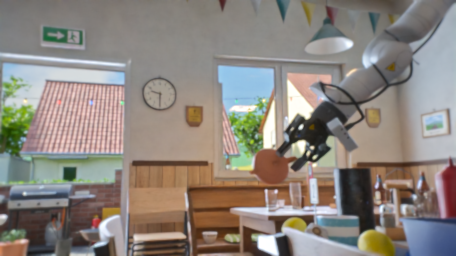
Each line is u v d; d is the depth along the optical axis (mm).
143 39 3668
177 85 3685
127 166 3468
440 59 3734
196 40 3792
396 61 883
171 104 3609
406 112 4116
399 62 884
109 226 845
